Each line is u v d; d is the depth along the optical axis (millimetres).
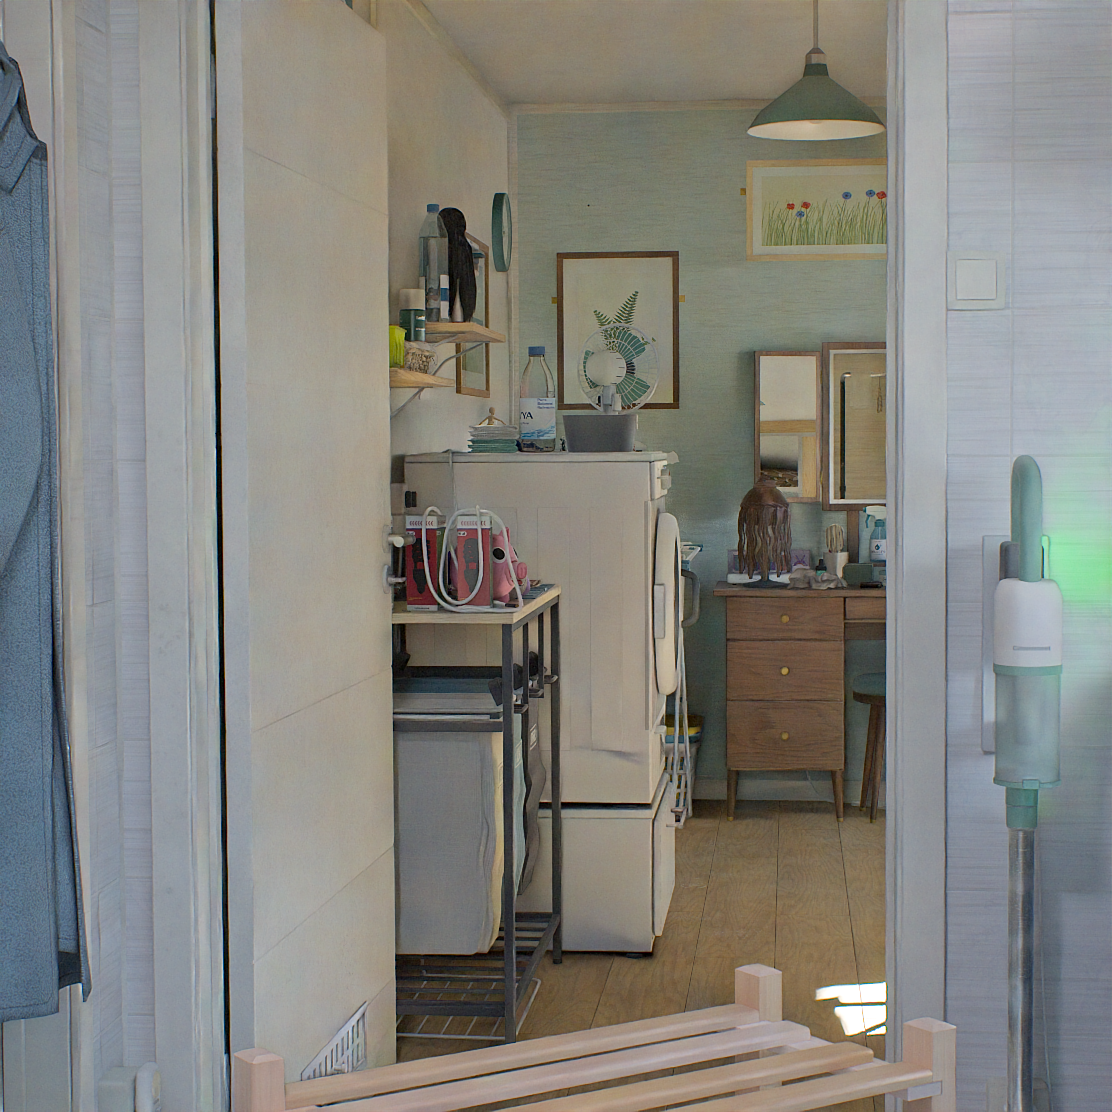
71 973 2797
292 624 3548
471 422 6721
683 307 7544
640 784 5239
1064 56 2996
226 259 3277
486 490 5241
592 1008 4803
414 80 5703
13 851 2623
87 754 3000
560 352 7579
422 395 5824
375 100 4141
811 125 5490
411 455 5257
